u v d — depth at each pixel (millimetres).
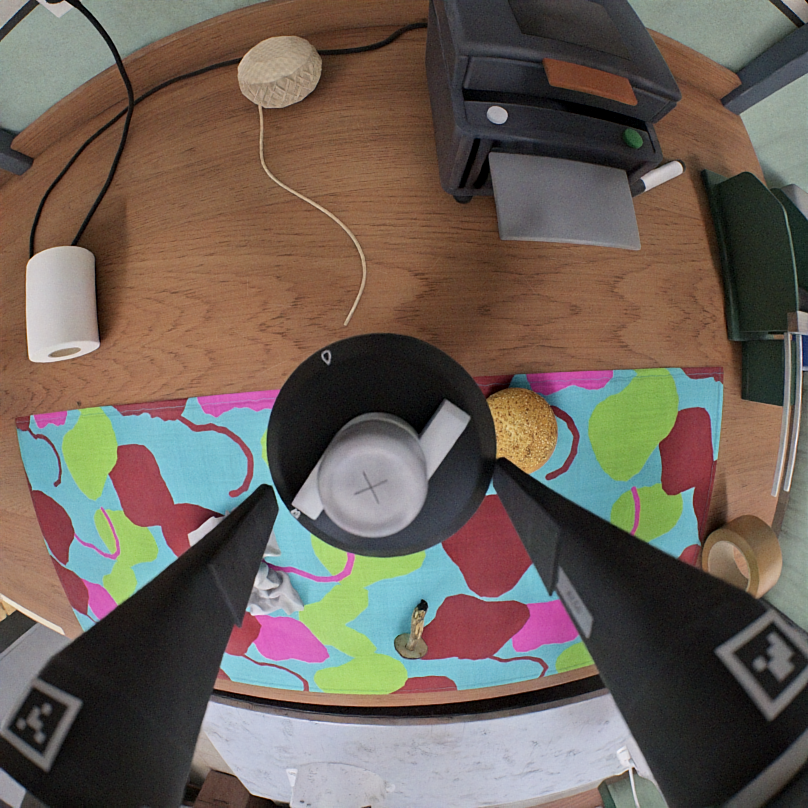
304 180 272
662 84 120
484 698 352
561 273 284
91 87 192
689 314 286
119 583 332
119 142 257
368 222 279
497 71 143
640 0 144
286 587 309
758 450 307
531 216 200
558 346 293
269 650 339
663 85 120
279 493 98
